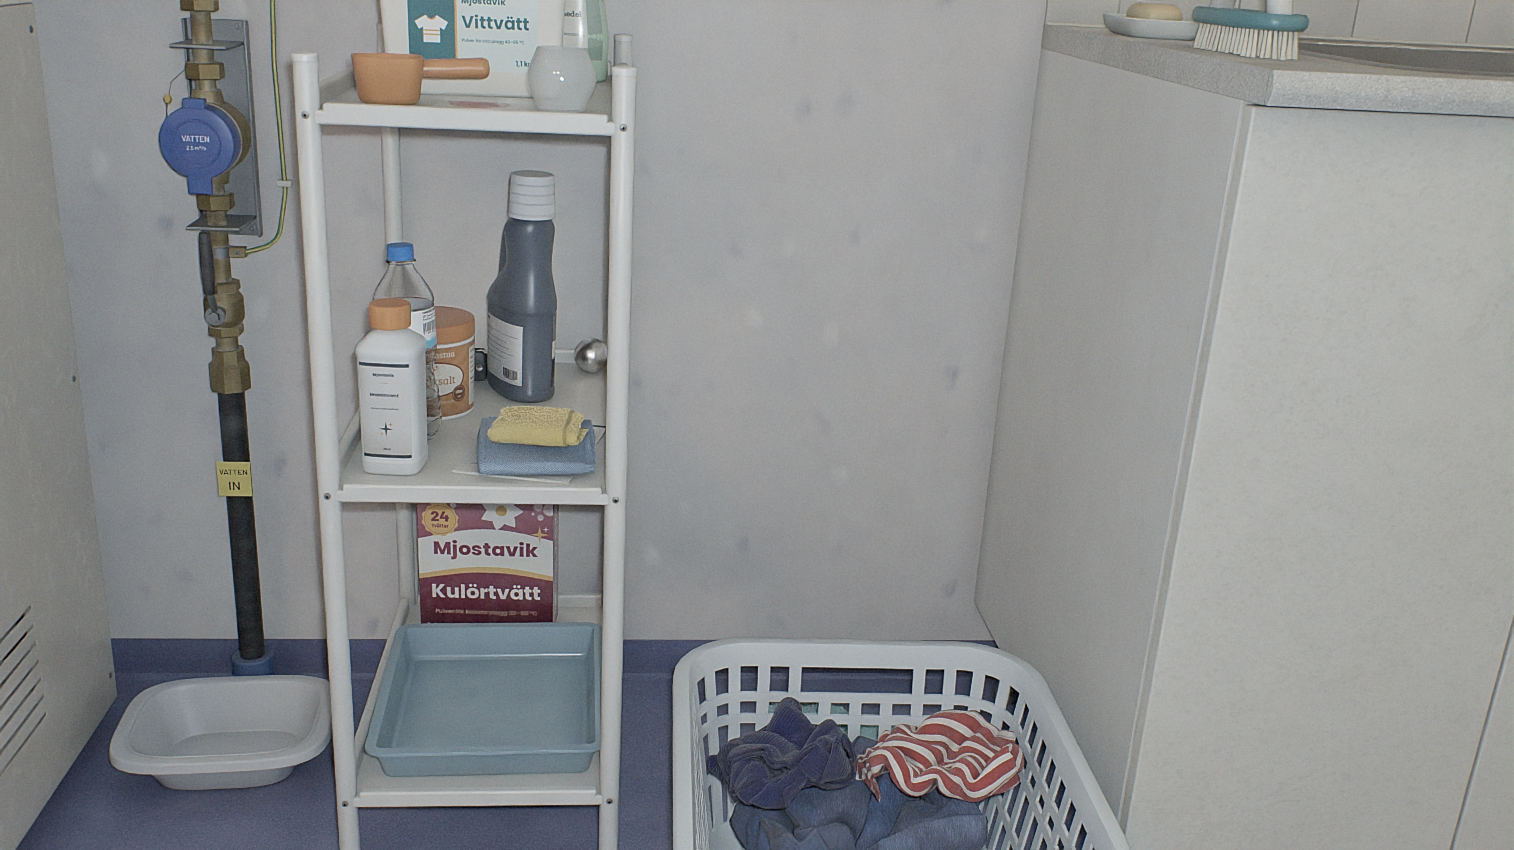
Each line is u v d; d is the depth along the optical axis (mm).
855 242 1684
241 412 1614
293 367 1674
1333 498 1209
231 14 1528
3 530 1366
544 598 1662
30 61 1408
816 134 1634
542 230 1449
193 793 1565
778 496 1793
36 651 1450
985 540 1820
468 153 1604
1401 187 1115
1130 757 1310
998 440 1768
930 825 1320
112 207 1589
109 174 1576
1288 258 1127
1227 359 1154
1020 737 1423
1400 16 1641
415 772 1395
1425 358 1170
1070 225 1505
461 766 1397
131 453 1693
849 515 1812
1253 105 1086
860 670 1892
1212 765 1297
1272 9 1173
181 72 1480
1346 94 1053
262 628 1721
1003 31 1612
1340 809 1329
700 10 1573
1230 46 1218
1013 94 1639
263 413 1691
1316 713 1288
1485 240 1138
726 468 1773
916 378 1753
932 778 1325
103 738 1659
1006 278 1718
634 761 1672
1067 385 1504
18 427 1396
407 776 1398
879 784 1423
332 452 1233
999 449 1763
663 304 1689
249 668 1713
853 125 1634
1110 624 1362
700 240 1666
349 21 1542
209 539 1741
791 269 1689
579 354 1606
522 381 1494
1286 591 1238
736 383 1734
